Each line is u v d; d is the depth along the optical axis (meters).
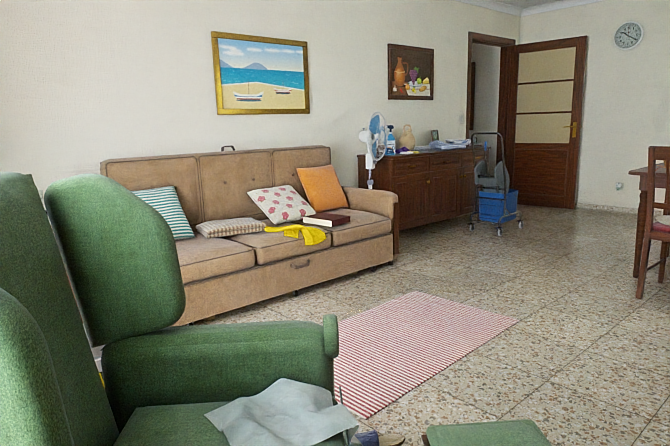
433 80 5.147
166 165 3.159
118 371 1.255
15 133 2.755
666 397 1.956
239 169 3.519
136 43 3.124
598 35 5.547
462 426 1.243
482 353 2.368
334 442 1.087
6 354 0.593
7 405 0.603
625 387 2.036
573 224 5.138
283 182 3.800
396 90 4.804
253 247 2.957
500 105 6.379
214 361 1.267
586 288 3.219
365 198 3.905
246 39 3.613
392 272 3.682
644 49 5.231
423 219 4.662
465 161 5.015
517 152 6.278
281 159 3.762
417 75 4.984
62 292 1.110
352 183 4.594
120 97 3.104
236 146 3.712
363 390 2.060
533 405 1.928
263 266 2.942
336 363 2.298
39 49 2.776
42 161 2.863
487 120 6.773
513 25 6.101
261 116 3.824
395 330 2.643
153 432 1.100
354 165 4.579
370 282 3.467
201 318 2.714
